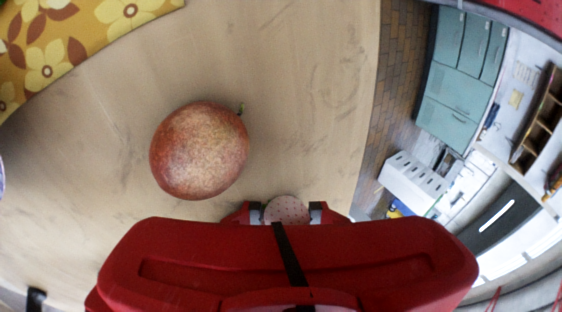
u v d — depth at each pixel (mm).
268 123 159
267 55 124
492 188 3873
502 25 689
